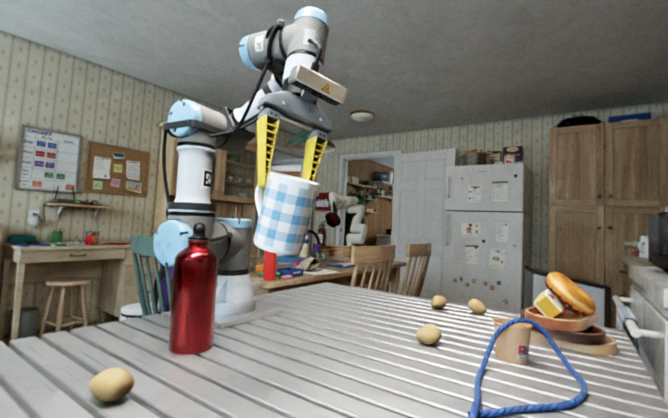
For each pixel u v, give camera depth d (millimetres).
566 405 434
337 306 929
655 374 936
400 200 4848
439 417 403
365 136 5345
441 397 452
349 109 4164
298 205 493
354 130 5087
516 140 4143
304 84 513
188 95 3941
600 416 421
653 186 3072
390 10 2198
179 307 552
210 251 585
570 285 700
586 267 3299
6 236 2695
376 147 5220
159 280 1519
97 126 3212
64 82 3000
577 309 688
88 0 2235
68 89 3024
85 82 3130
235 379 473
